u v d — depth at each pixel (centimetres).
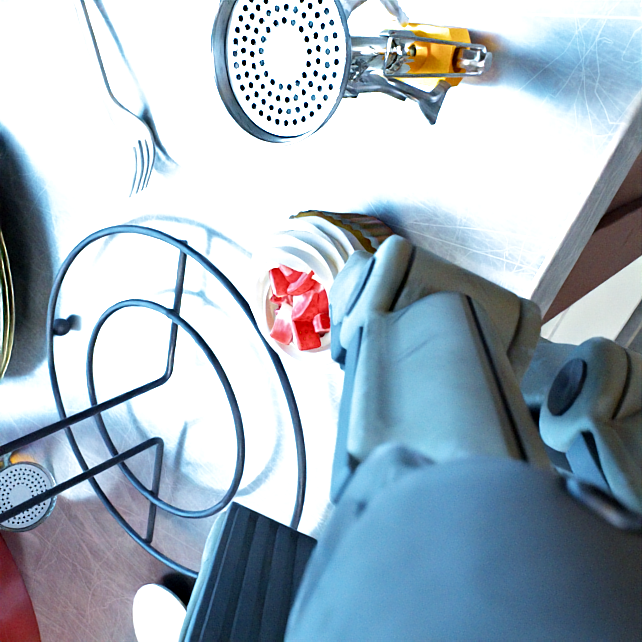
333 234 28.8
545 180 26.9
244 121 22.7
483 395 6.2
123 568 53.0
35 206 47.6
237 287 38.2
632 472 7.9
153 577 50.9
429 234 30.4
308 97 21.3
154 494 45.8
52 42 42.1
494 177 28.0
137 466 48.4
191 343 41.7
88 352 45.5
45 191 46.5
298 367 37.0
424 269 9.1
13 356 54.7
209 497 44.5
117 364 46.7
